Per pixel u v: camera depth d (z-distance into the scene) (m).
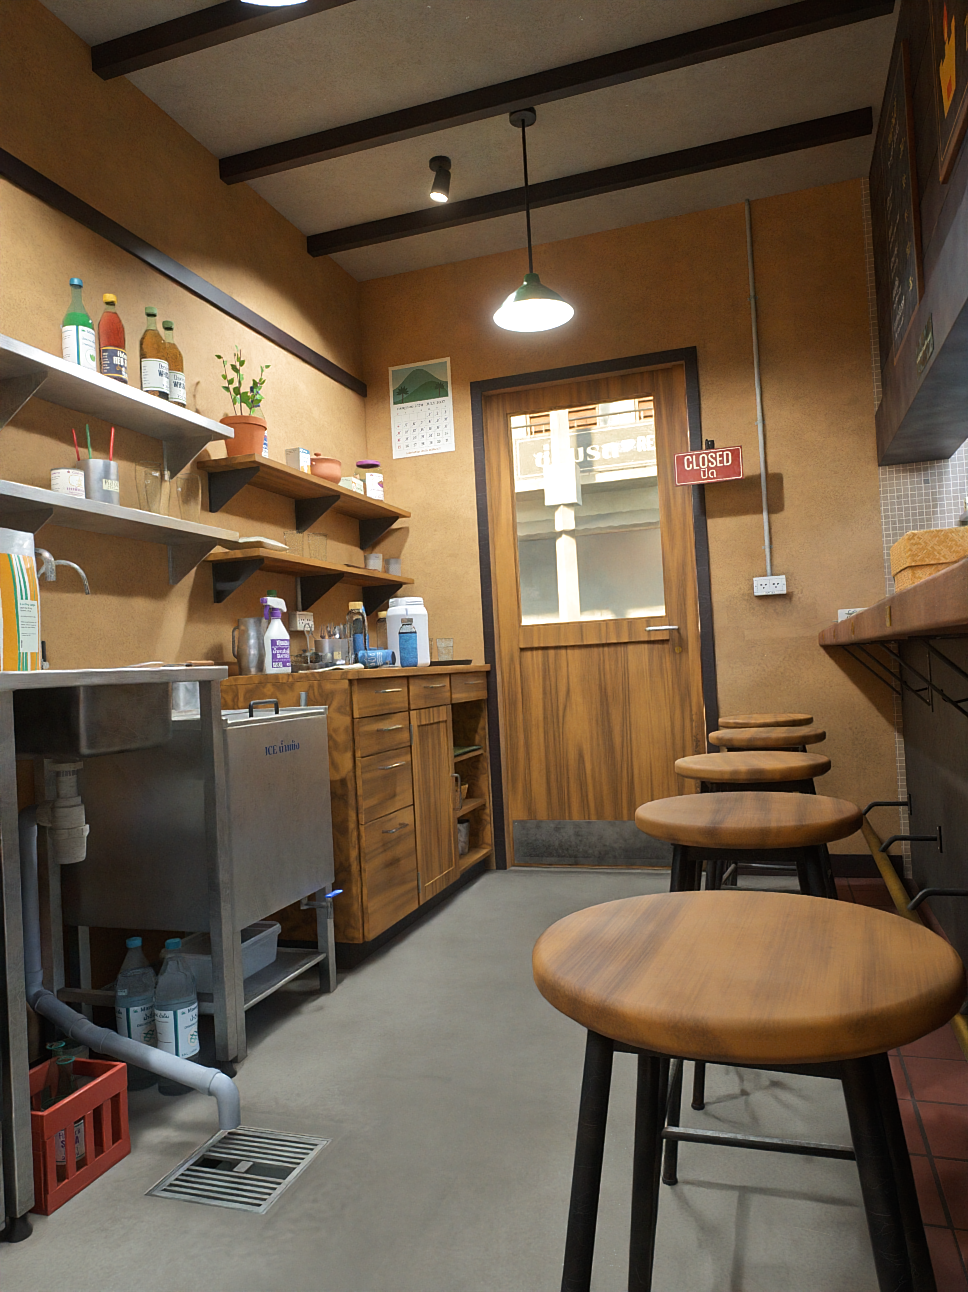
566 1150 1.606
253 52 2.557
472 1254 1.334
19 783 2.124
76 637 2.323
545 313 2.976
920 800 3.019
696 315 3.607
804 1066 0.591
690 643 3.638
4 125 2.193
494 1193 1.486
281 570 3.197
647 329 3.670
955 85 1.827
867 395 3.404
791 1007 0.558
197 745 2.069
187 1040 1.913
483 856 3.737
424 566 3.982
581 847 3.794
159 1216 1.472
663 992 0.595
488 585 3.874
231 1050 1.973
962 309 1.835
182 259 2.844
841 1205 1.405
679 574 3.666
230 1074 1.970
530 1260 1.314
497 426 3.917
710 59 2.588
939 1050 1.922
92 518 2.209
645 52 2.604
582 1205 0.629
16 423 2.177
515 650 3.889
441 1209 1.450
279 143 2.991
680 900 0.819
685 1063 1.925
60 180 2.361
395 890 2.845
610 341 3.718
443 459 3.954
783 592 3.464
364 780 2.681
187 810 2.078
